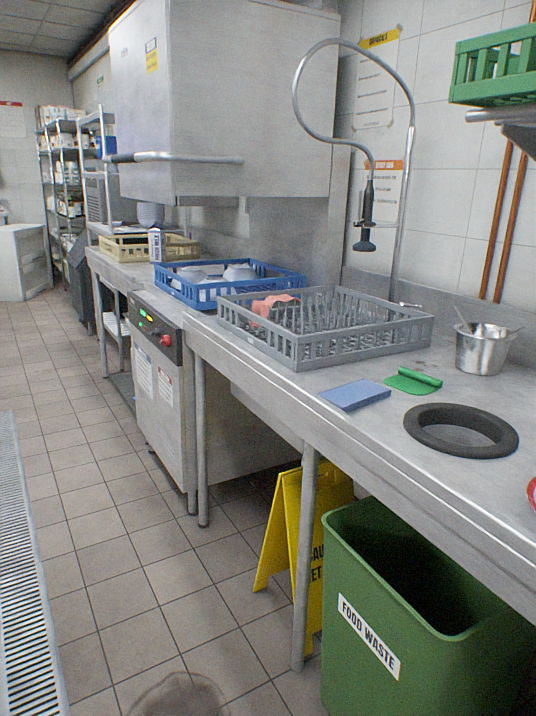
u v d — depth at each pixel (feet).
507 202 4.550
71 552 6.081
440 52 4.931
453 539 2.543
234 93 5.162
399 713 3.352
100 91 16.633
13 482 7.405
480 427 3.462
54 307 17.034
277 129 5.528
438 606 4.515
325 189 6.091
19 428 8.970
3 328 14.611
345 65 6.144
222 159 5.157
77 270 13.585
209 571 5.852
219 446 6.525
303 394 3.590
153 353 6.690
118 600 5.417
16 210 20.774
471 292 5.036
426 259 5.483
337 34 5.529
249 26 5.024
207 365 6.040
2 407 9.745
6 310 16.496
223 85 5.080
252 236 8.057
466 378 4.180
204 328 5.096
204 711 4.318
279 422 4.870
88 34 16.594
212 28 4.854
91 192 13.861
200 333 5.217
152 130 5.383
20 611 5.242
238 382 4.589
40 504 6.941
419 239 5.527
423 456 2.970
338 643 3.925
